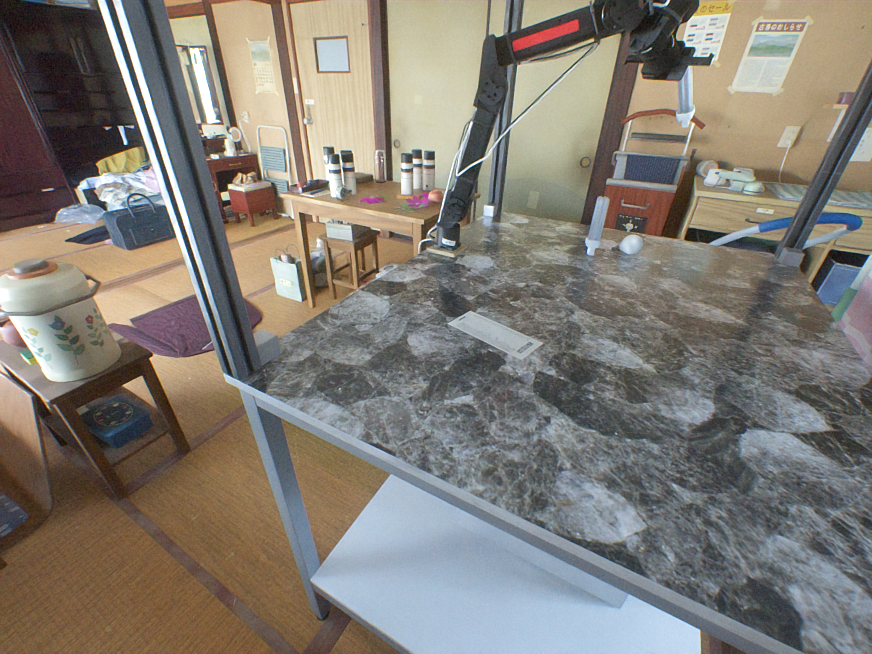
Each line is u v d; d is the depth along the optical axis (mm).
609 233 1176
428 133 2971
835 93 1808
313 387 547
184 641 947
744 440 476
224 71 3656
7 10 3199
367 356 612
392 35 2774
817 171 921
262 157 3858
